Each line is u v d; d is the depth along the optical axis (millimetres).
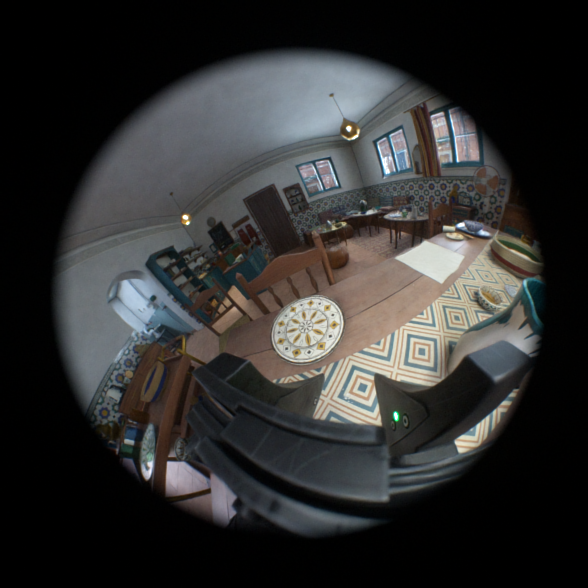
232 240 3081
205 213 2380
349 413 138
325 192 2672
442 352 119
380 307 279
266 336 377
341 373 206
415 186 1197
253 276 2013
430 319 178
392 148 975
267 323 424
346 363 217
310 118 773
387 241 1805
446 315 155
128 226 672
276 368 274
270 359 302
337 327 278
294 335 327
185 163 723
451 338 120
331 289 421
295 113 619
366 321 272
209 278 2654
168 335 2310
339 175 2370
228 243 3102
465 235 222
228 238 3013
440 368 104
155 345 870
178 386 242
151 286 1354
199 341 1915
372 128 850
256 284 491
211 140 620
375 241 1979
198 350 1687
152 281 1312
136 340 730
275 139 1224
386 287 315
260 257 2587
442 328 147
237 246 2939
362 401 146
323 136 1416
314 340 290
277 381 242
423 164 684
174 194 1165
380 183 1980
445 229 318
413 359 150
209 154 872
